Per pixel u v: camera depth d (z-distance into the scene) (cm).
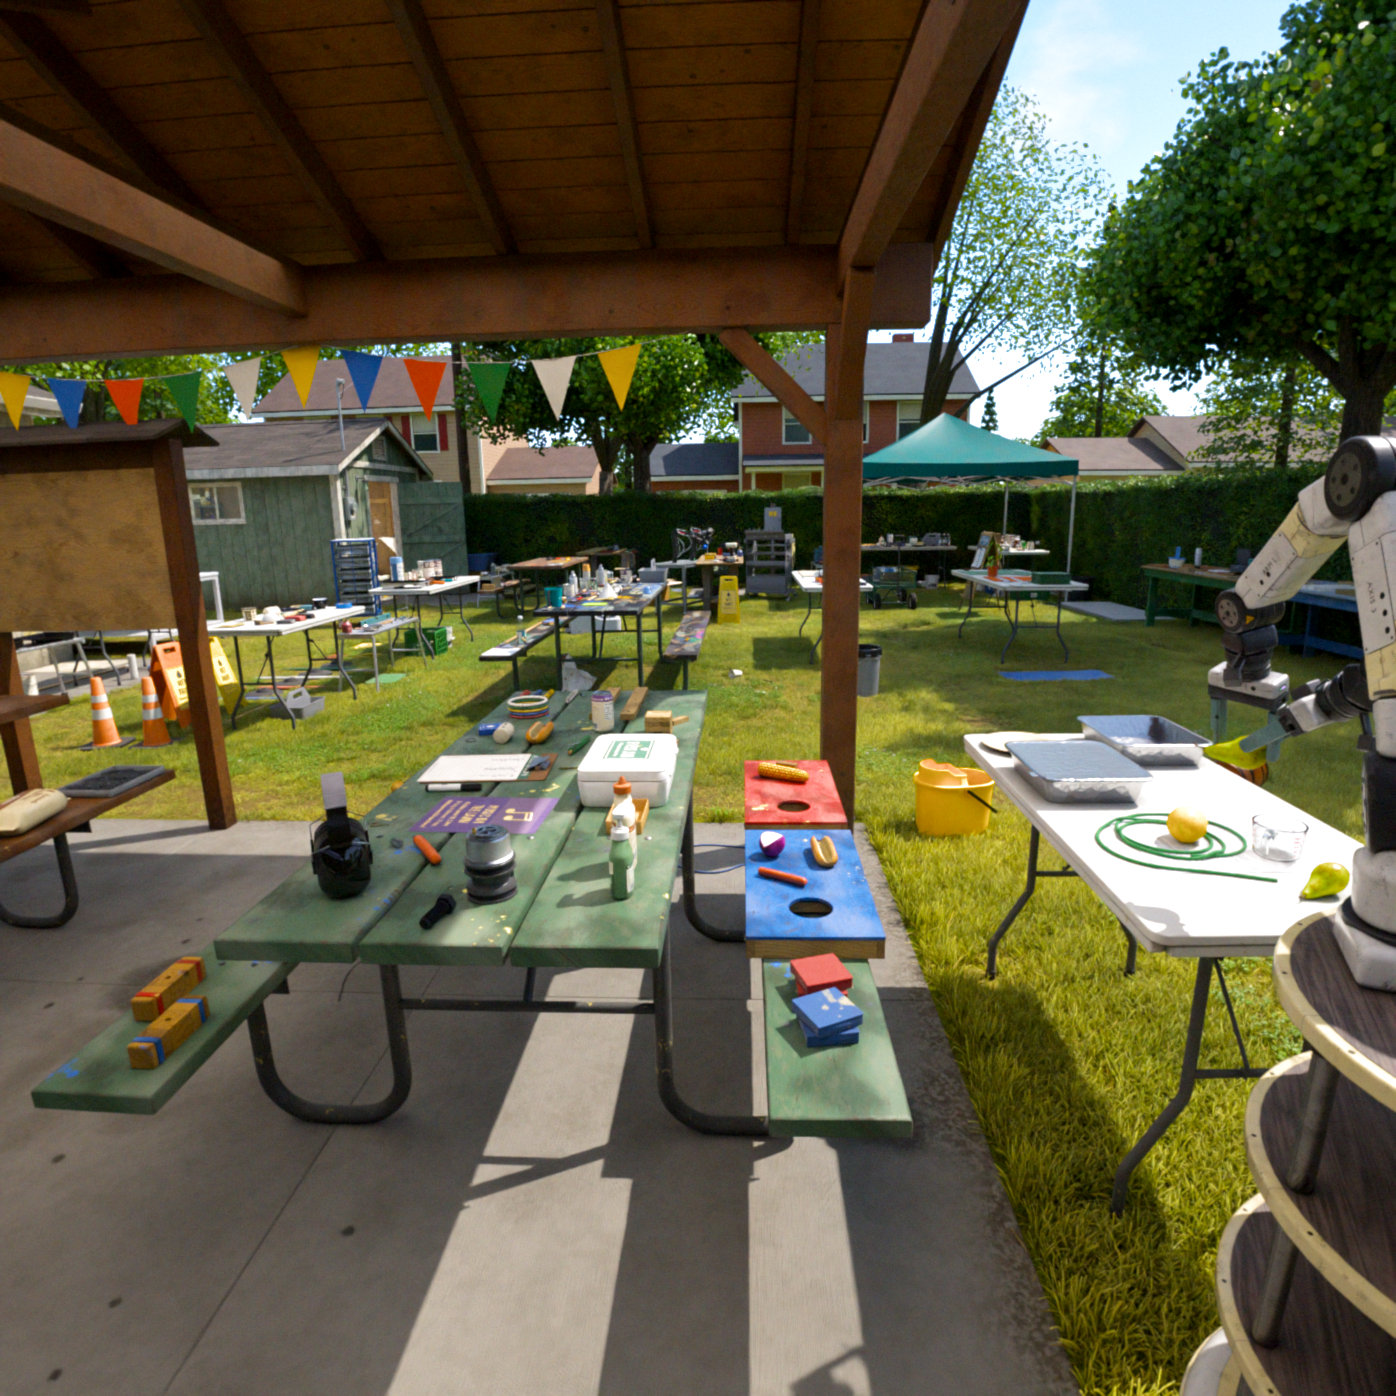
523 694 293.0
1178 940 130.2
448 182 287.1
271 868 333.6
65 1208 165.2
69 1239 157.7
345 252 323.1
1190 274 776.7
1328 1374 88.5
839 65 240.7
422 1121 192.1
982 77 235.7
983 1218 162.5
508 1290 148.6
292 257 325.3
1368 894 89.6
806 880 200.0
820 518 1492.7
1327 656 727.9
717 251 302.7
